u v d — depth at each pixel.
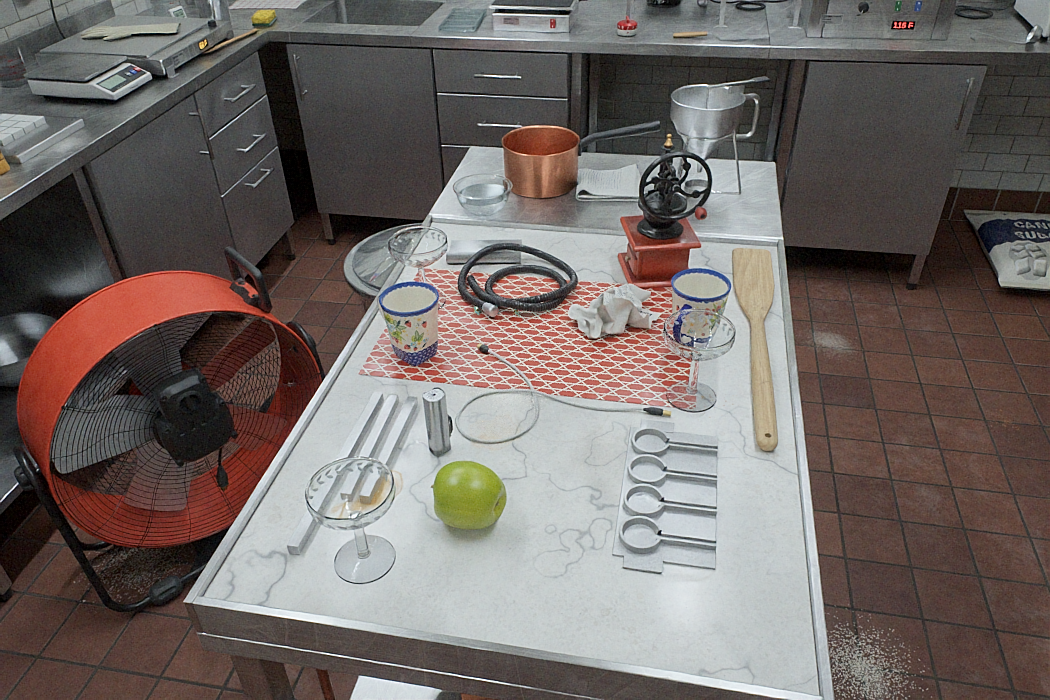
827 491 2.356
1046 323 2.989
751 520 1.108
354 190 3.383
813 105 2.834
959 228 3.569
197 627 1.040
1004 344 2.897
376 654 0.998
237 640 1.041
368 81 3.095
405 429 1.266
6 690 1.926
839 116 2.838
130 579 2.169
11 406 2.359
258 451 2.162
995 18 2.911
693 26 2.951
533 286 1.596
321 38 3.021
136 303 1.849
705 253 1.684
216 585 1.045
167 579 2.098
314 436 1.265
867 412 2.625
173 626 2.049
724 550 1.069
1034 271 3.103
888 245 3.077
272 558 1.077
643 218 1.613
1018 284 3.079
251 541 1.101
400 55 3.012
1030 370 2.775
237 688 1.910
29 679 1.946
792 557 1.057
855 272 3.304
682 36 2.832
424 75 3.039
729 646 0.956
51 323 2.510
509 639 0.971
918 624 2.002
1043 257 3.115
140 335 1.898
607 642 0.964
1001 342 2.905
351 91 3.132
